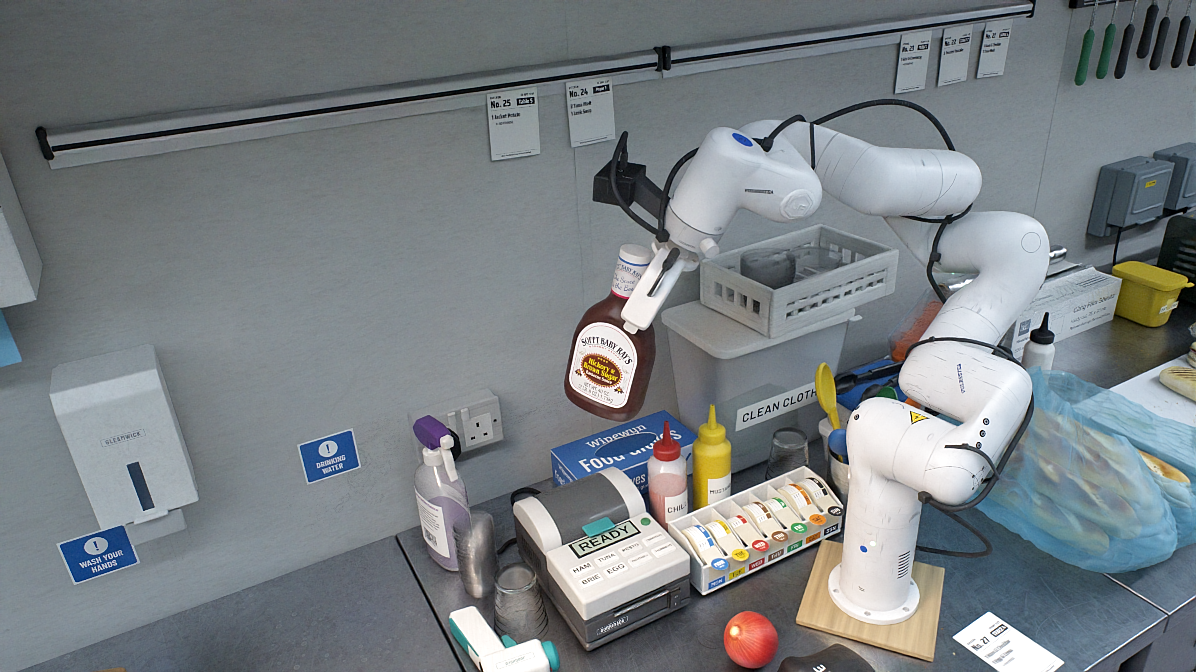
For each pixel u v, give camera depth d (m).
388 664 1.137
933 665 1.091
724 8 1.342
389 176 1.176
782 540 1.234
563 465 1.425
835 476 1.316
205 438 1.185
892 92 1.591
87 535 1.151
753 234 1.551
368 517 1.367
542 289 1.369
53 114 0.958
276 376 1.203
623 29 1.269
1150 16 1.843
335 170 1.136
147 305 1.083
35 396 1.058
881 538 1.098
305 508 1.305
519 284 1.344
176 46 0.993
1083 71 1.797
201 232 1.082
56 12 0.925
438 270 1.266
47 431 1.080
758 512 1.271
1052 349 1.600
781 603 1.202
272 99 1.063
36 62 0.933
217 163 1.061
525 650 1.092
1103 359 1.789
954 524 1.337
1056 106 1.848
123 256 1.048
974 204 1.836
